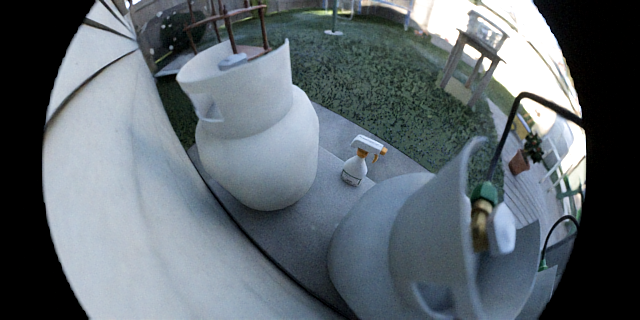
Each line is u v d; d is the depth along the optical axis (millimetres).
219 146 260
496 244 72
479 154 722
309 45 1433
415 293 105
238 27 2451
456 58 841
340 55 1295
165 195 201
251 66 171
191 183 412
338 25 2110
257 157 263
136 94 327
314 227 507
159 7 1185
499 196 558
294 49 1349
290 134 284
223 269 185
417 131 788
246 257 321
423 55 1595
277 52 187
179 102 962
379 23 2760
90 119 57
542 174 620
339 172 615
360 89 967
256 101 216
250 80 185
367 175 643
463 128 831
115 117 128
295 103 313
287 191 372
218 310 103
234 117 219
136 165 161
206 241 215
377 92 966
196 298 95
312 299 379
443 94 1060
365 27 2241
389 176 640
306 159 336
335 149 709
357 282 171
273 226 505
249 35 1855
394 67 1229
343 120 808
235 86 180
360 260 181
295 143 293
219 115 280
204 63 248
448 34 2696
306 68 1109
